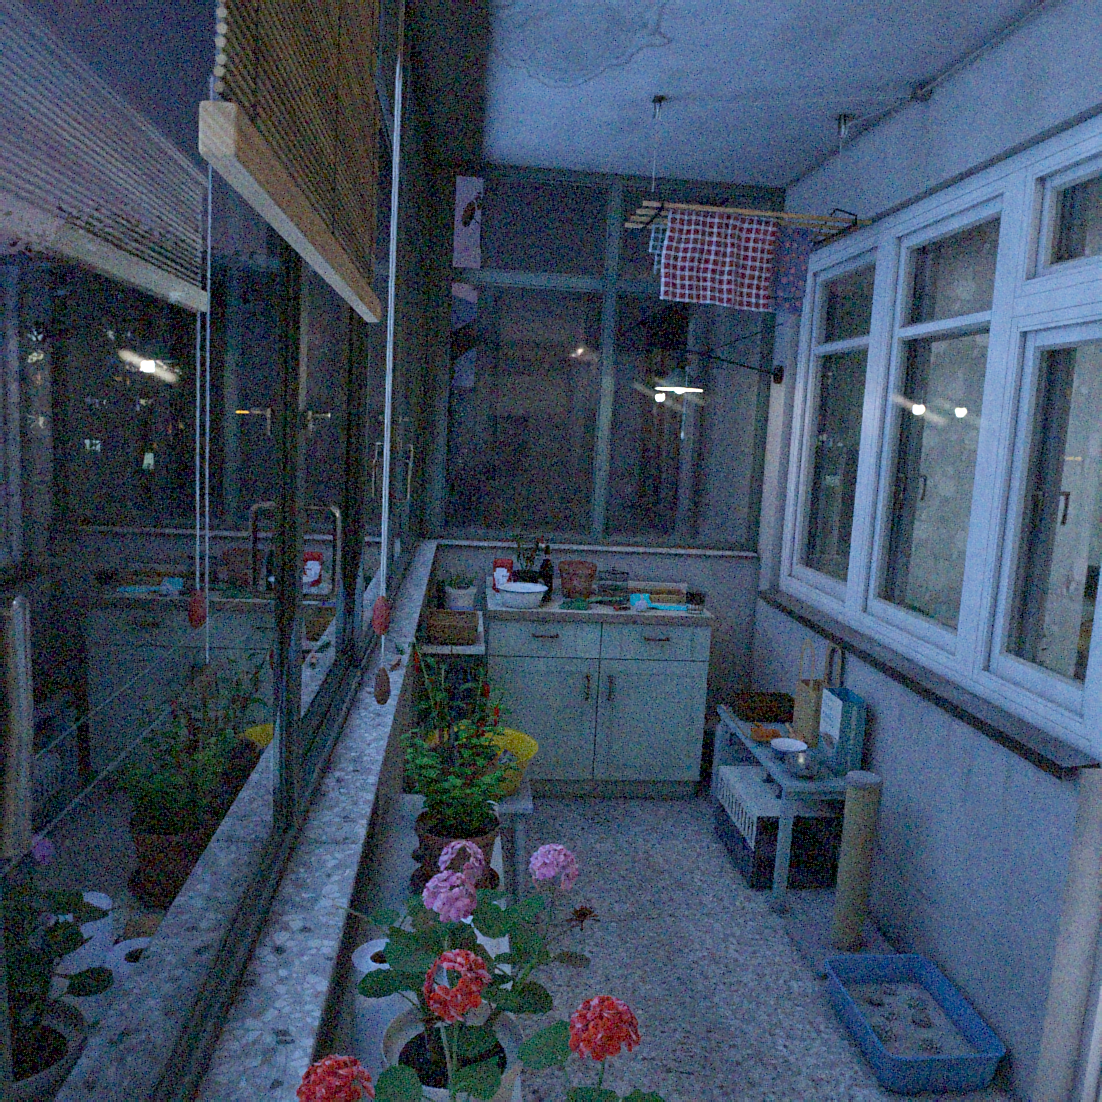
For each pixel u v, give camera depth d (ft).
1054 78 7.059
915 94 9.024
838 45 8.306
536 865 2.791
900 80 9.022
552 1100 6.836
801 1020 7.945
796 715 11.105
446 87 9.940
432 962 2.528
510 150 12.155
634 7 7.794
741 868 10.575
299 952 2.939
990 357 8.146
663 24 8.096
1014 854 7.245
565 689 12.172
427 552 12.069
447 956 2.098
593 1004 1.933
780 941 9.210
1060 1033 6.784
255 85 1.414
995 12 7.445
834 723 9.856
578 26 8.234
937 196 9.161
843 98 9.313
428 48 8.898
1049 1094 6.853
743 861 10.526
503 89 9.919
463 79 9.680
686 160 12.180
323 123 2.071
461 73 9.512
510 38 8.572
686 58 8.819
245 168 1.306
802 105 9.892
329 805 4.077
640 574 13.720
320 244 1.960
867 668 10.059
